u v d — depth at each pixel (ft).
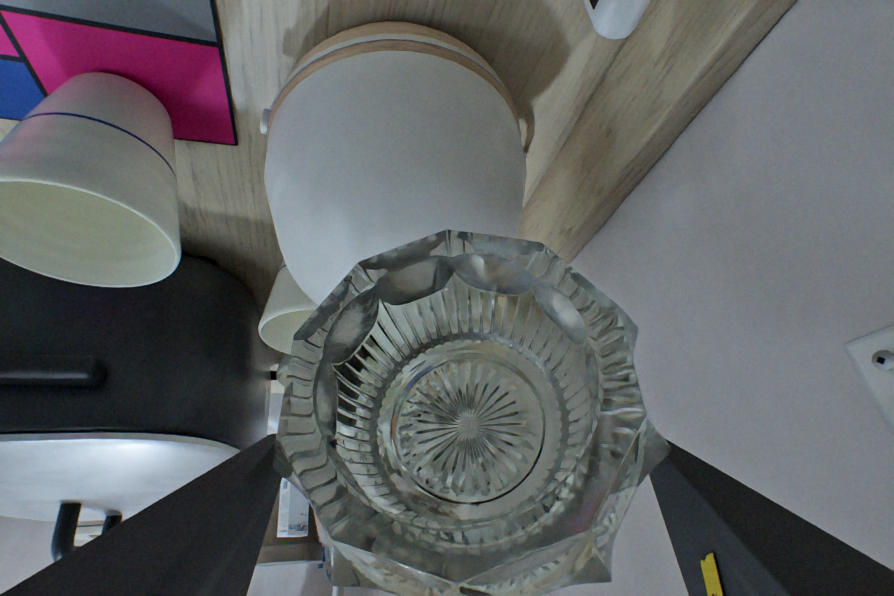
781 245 0.561
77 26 0.691
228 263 1.268
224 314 1.110
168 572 0.180
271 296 0.992
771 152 0.579
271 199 0.677
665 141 0.732
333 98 0.590
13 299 0.935
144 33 0.706
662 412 0.744
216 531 0.215
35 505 1.093
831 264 0.506
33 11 0.670
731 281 0.628
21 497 1.006
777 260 0.566
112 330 0.958
